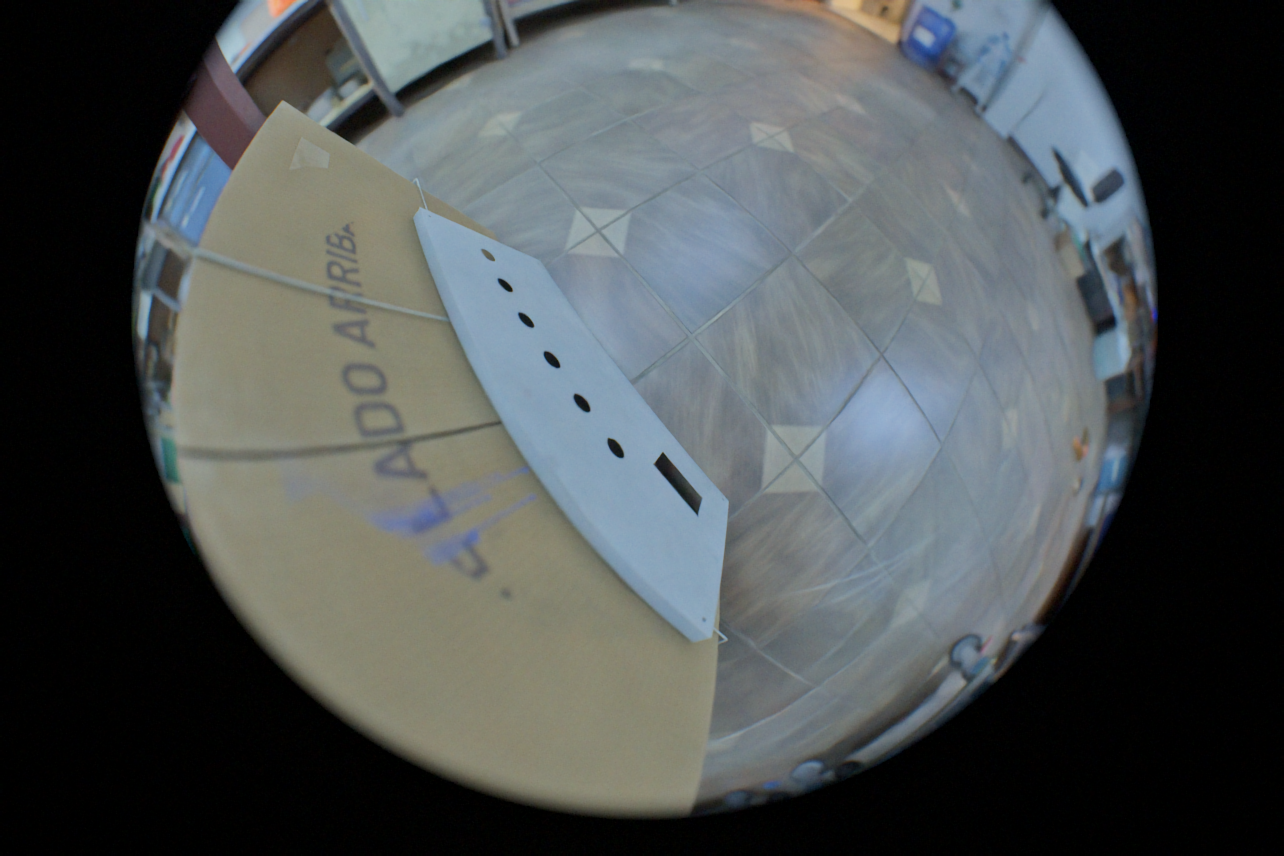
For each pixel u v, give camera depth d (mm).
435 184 679
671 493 314
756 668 279
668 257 579
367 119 927
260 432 51
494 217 624
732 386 493
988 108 1074
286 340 90
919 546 343
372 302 174
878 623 281
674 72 854
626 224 608
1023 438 379
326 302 132
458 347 248
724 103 778
